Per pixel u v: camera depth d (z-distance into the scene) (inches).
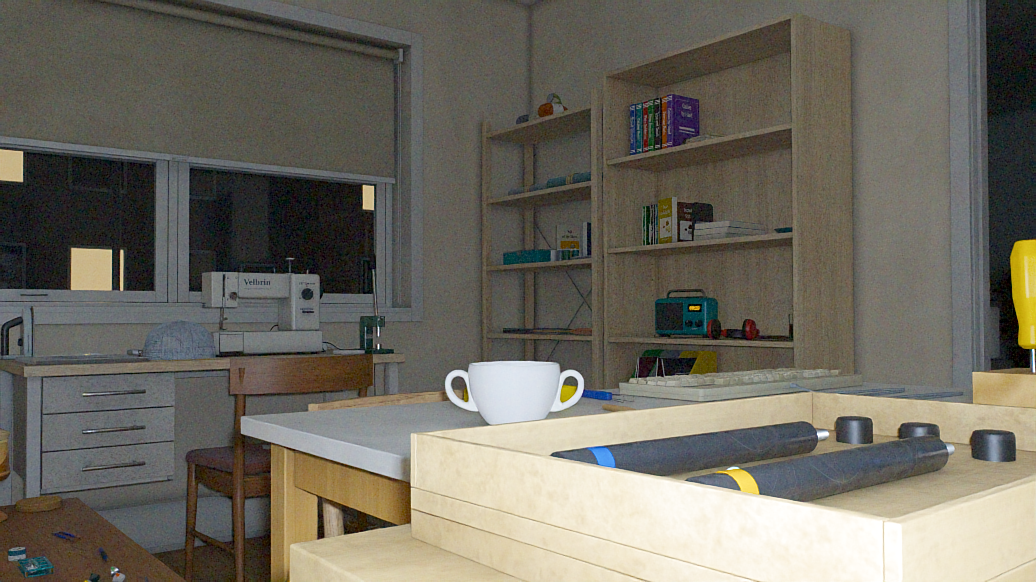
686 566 13.23
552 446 21.51
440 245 160.47
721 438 21.23
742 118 131.56
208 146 138.47
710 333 122.39
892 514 16.36
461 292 163.13
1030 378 31.20
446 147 161.64
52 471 96.49
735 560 12.54
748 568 12.37
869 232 116.27
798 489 16.78
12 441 118.01
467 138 164.57
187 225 139.14
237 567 97.07
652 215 138.27
